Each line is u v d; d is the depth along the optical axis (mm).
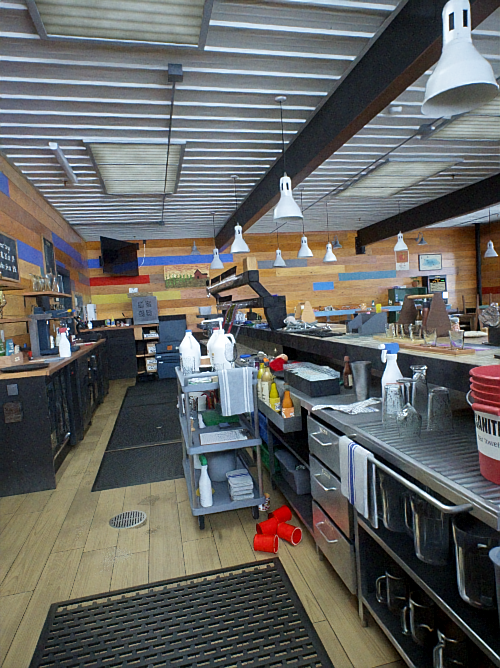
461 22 1630
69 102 3615
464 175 7043
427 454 1277
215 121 4169
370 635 1642
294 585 1959
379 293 12076
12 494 3187
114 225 8691
